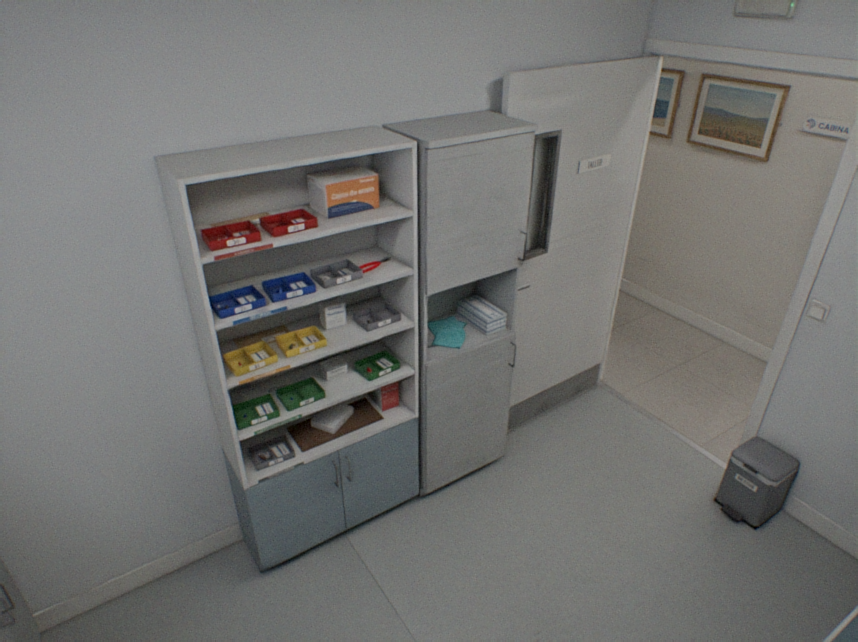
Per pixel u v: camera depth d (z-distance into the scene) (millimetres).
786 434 2973
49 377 2093
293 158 1950
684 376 4110
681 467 3358
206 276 2241
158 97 1906
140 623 2548
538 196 3058
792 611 2606
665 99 4339
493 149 2335
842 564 2813
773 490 2846
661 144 4484
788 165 3770
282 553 2694
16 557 2318
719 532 2971
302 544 2743
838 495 2838
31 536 2315
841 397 2697
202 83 1959
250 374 2206
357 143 2120
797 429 2917
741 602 2642
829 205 2503
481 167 2340
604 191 3162
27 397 2081
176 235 2040
